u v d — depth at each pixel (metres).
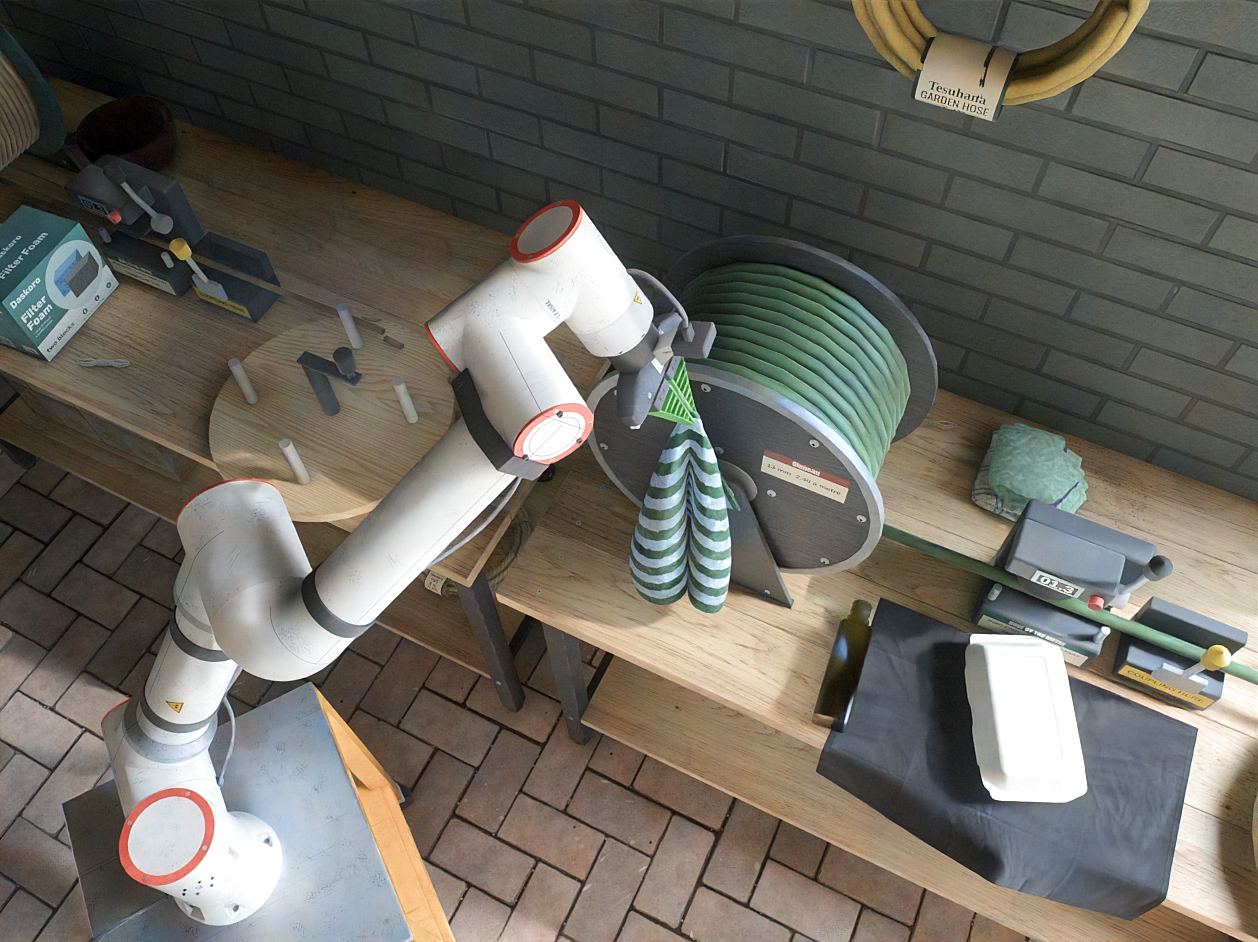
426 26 1.577
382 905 1.361
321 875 1.383
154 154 1.965
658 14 1.364
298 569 1.053
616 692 2.025
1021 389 1.610
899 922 1.969
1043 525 1.310
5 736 2.194
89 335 1.780
